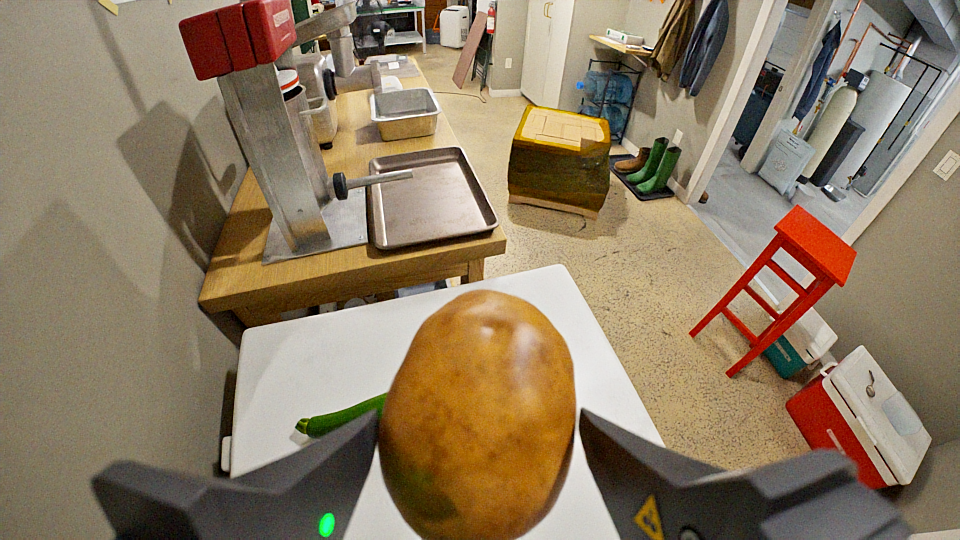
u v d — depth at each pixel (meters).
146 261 0.371
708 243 2.012
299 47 1.444
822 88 2.208
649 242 1.979
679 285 1.745
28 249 0.177
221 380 0.514
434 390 0.100
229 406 0.515
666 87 2.184
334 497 0.074
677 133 2.212
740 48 1.500
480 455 0.088
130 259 0.336
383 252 0.590
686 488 0.055
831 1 1.503
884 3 1.559
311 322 0.514
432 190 0.723
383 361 0.478
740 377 1.348
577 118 2.120
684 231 2.079
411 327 0.522
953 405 0.689
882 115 2.152
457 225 0.647
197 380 0.441
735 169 2.829
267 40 0.317
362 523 0.322
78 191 0.247
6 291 0.149
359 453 0.091
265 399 0.415
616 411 0.438
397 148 0.853
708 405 1.261
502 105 3.350
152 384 0.332
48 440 0.158
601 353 0.504
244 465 0.345
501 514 0.084
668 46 1.873
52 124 0.203
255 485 0.055
